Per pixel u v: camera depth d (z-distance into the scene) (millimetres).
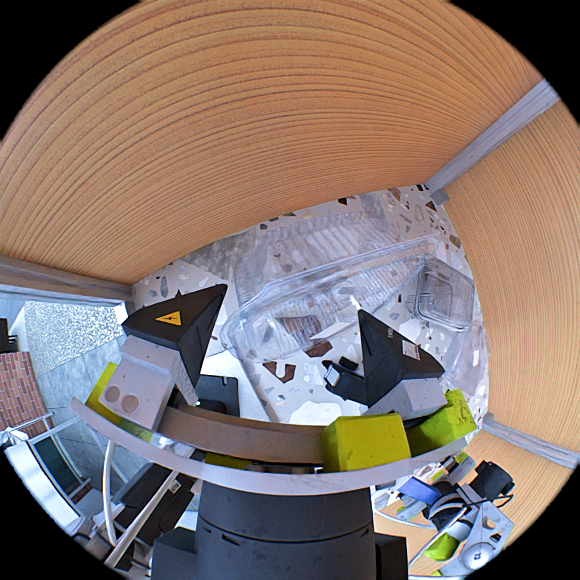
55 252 103
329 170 264
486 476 70
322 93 113
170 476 91
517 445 175
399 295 377
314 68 82
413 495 120
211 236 325
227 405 301
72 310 873
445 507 75
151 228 209
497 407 336
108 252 188
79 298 170
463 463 136
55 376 743
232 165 181
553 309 148
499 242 284
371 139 203
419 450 52
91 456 683
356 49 59
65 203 75
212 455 52
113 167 91
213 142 136
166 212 199
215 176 186
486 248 333
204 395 298
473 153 225
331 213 379
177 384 52
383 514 130
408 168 314
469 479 223
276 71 79
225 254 350
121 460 771
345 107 136
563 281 112
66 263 132
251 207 293
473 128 158
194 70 54
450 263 404
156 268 324
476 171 260
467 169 278
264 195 274
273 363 339
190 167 153
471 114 122
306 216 372
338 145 205
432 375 62
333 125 164
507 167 170
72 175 61
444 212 422
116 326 933
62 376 770
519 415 225
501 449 223
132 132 75
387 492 324
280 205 326
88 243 143
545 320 175
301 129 161
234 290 345
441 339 380
